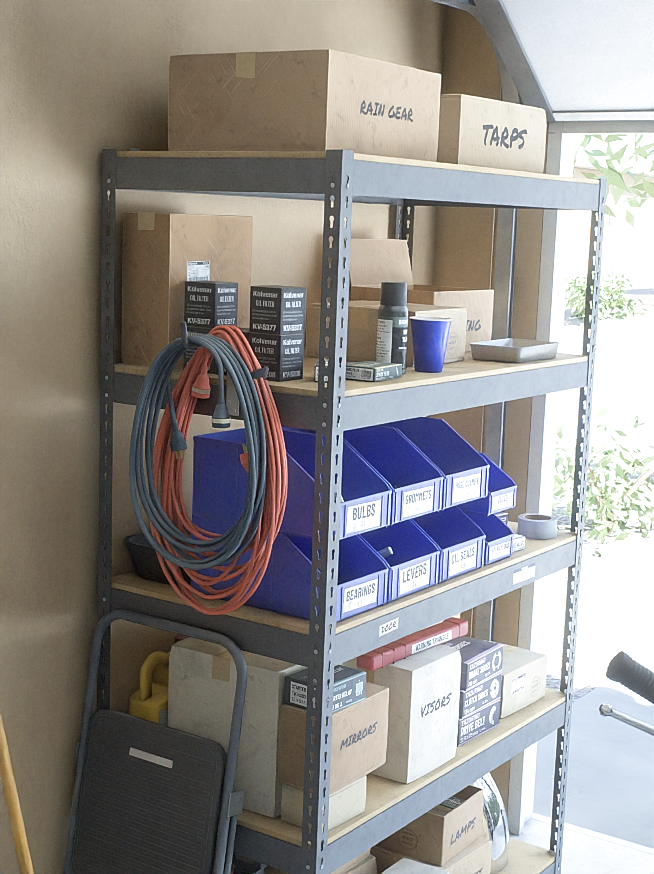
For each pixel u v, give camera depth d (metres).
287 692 2.892
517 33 3.599
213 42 3.229
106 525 3.095
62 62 2.851
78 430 3.018
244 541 2.739
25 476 2.905
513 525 3.816
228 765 2.859
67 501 3.016
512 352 3.378
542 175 3.304
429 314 3.232
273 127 2.779
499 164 3.366
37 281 2.867
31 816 3.041
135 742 3.002
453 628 3.348
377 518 2.903
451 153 3.225
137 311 3.010
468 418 4.163
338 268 2.640
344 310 2.674
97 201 2.982
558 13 3.477
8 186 2.773
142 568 3.099
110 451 3.032
